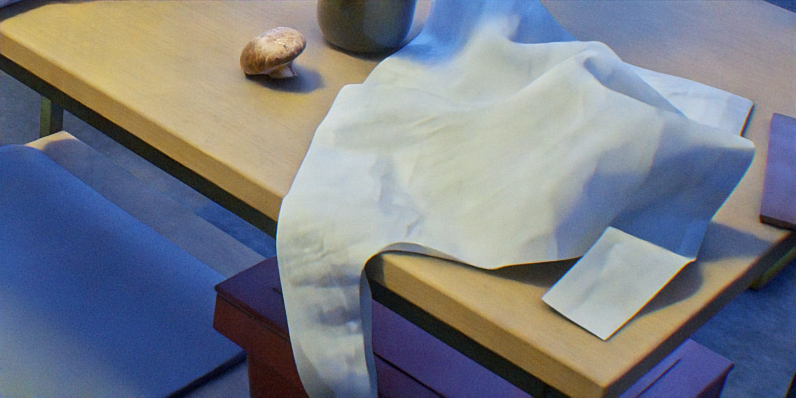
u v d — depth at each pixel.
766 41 1.112
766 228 0.850
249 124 0.938
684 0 1.179
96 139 2.454
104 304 1.649
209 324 1.607
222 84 0.988
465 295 0.773
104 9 1.090
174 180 2.345
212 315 1.617
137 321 1.622
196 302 1.635
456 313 0.773
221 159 0.896
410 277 0.794
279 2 1.121
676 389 1.210
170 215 1.848
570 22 1.121
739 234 0.842
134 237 1.749
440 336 0.807
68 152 1.980
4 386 1.502
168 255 1.723
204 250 1.779
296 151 0.909
